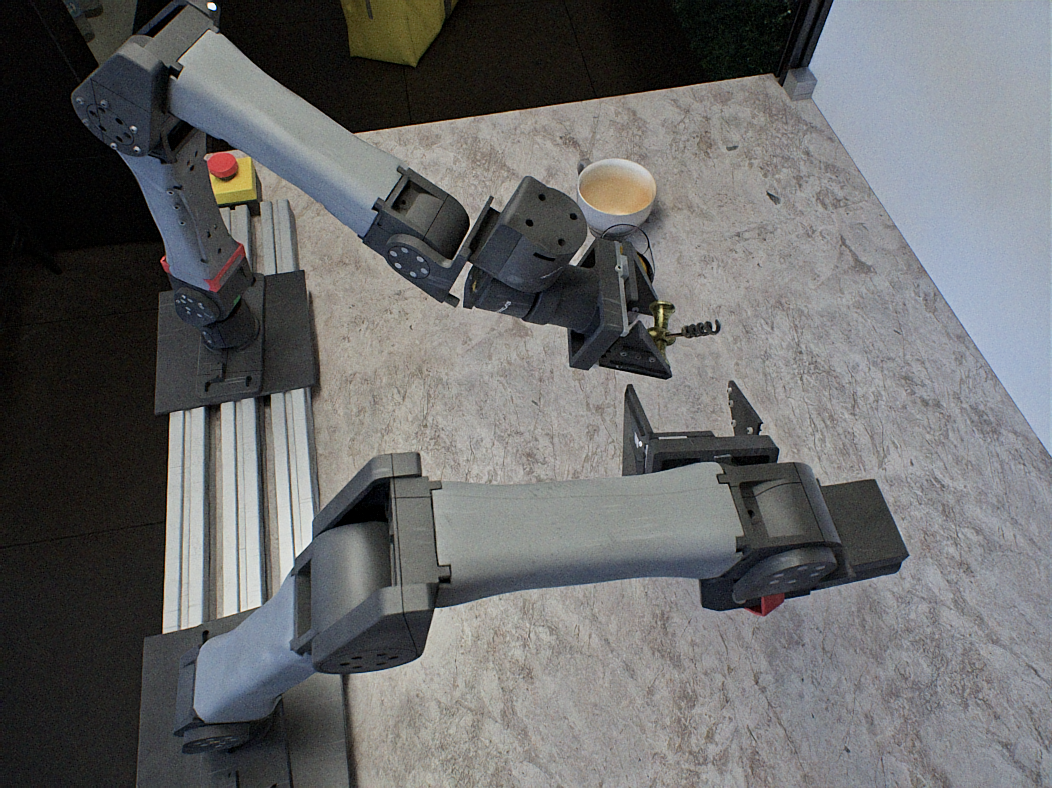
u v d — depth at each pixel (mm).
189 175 657
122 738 1367
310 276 1035
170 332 925
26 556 1544
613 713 742
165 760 675
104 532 1572
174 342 917
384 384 943
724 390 944
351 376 949
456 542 369
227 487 822
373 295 1019
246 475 830
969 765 723
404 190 588
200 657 562
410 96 2338
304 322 936
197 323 836
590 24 2549
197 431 859
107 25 2003
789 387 948
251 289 950
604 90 2365
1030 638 787
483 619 789
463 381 947
